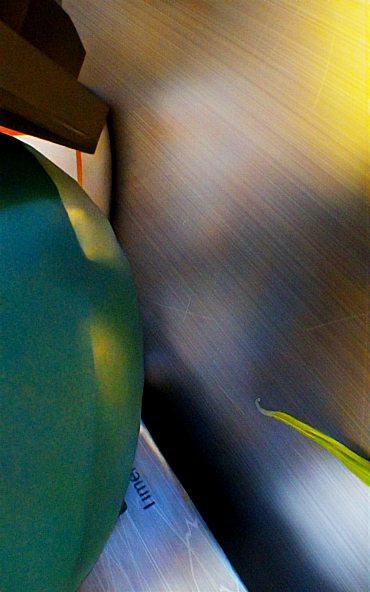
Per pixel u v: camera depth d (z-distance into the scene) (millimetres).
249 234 121
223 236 131
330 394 111
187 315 158
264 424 136
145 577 127
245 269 126
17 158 53
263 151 109
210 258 138
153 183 155
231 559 177
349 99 86
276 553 148
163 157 146
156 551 133
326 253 101
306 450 123
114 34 152
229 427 153
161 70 135
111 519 53
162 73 135
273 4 95
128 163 166
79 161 161
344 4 82
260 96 105
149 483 149
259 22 100
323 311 106
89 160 164
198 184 134
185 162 137
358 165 89
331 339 106
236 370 142
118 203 180
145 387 203
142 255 174
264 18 98
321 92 91
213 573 133
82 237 52
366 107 84
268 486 143
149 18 133
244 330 133
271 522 146
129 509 140
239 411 146
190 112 129
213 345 149
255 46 102
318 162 97
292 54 95
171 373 179
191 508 147
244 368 138
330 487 118
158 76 137
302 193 103
